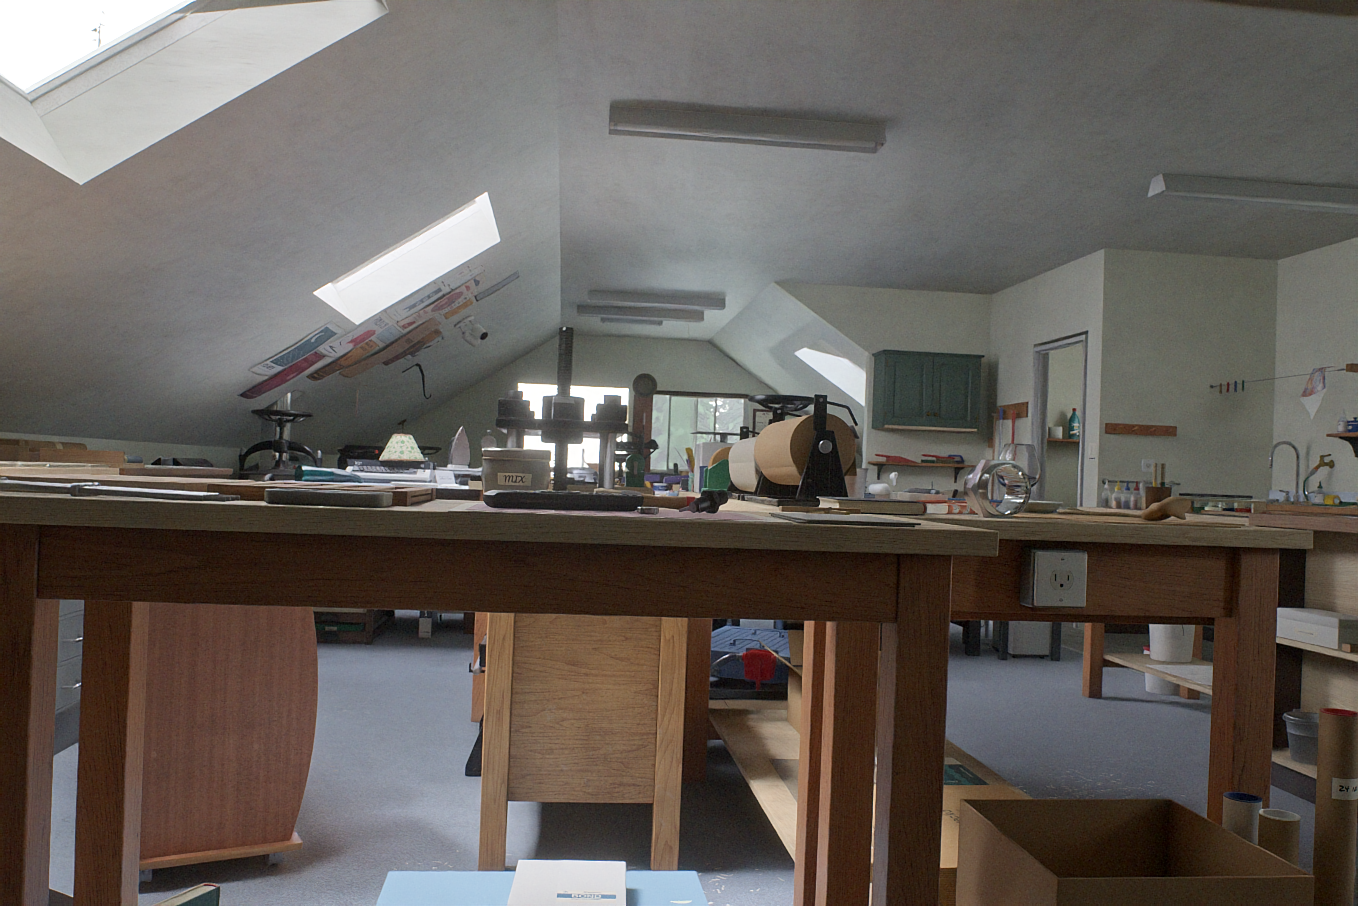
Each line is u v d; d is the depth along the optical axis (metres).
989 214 6.664
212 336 5.269
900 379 9.014
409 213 5.238
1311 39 3.906
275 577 1.254
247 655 2.485
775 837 2.917
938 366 9.048
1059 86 4.493
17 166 2.853
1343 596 3.516
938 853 1.327
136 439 6.284
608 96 4.844
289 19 3.208
